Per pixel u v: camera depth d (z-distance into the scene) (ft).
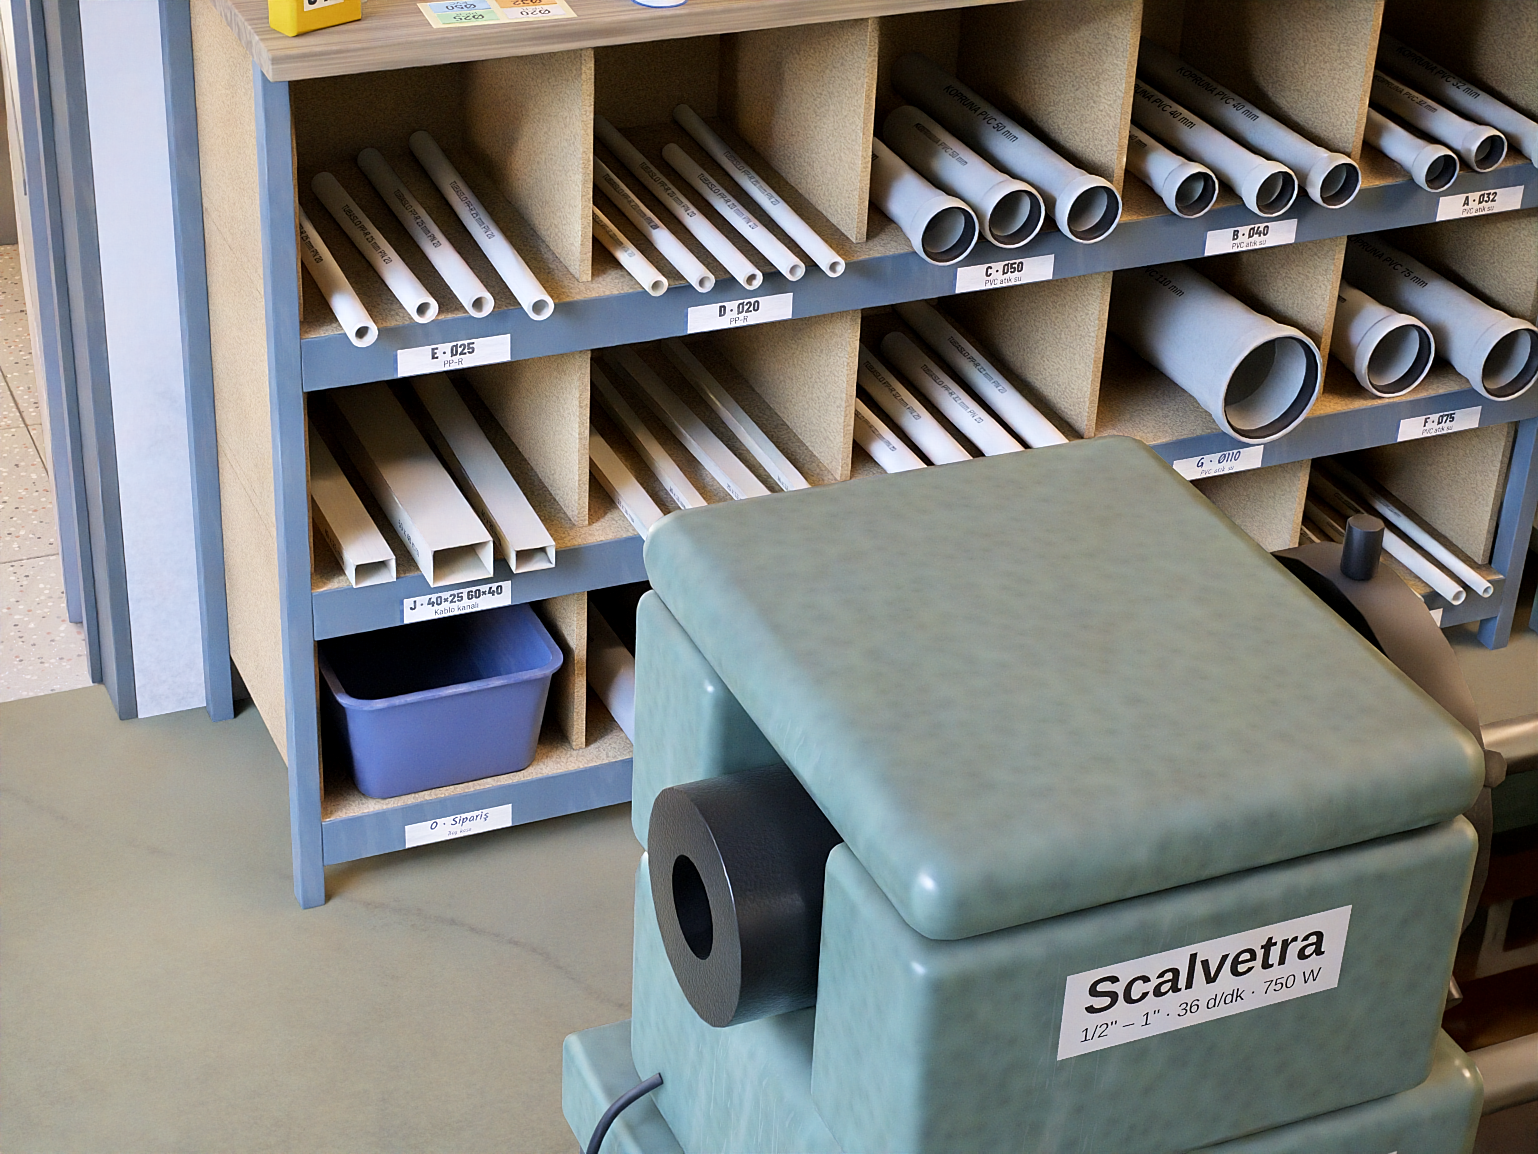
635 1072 5.081
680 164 9.358
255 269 8.643
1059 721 4.023
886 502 4.543
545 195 8.816
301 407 8.357
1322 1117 4.314
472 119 9.371
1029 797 3.860
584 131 8.418
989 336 10.296
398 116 9.388
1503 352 10.332
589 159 8.470
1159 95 9.859
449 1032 8.777
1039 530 4.488
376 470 9.131
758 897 4.109
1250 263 10.330
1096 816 3.836
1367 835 4.011
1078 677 4.125
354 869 9.463
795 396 9.656
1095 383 9.674
